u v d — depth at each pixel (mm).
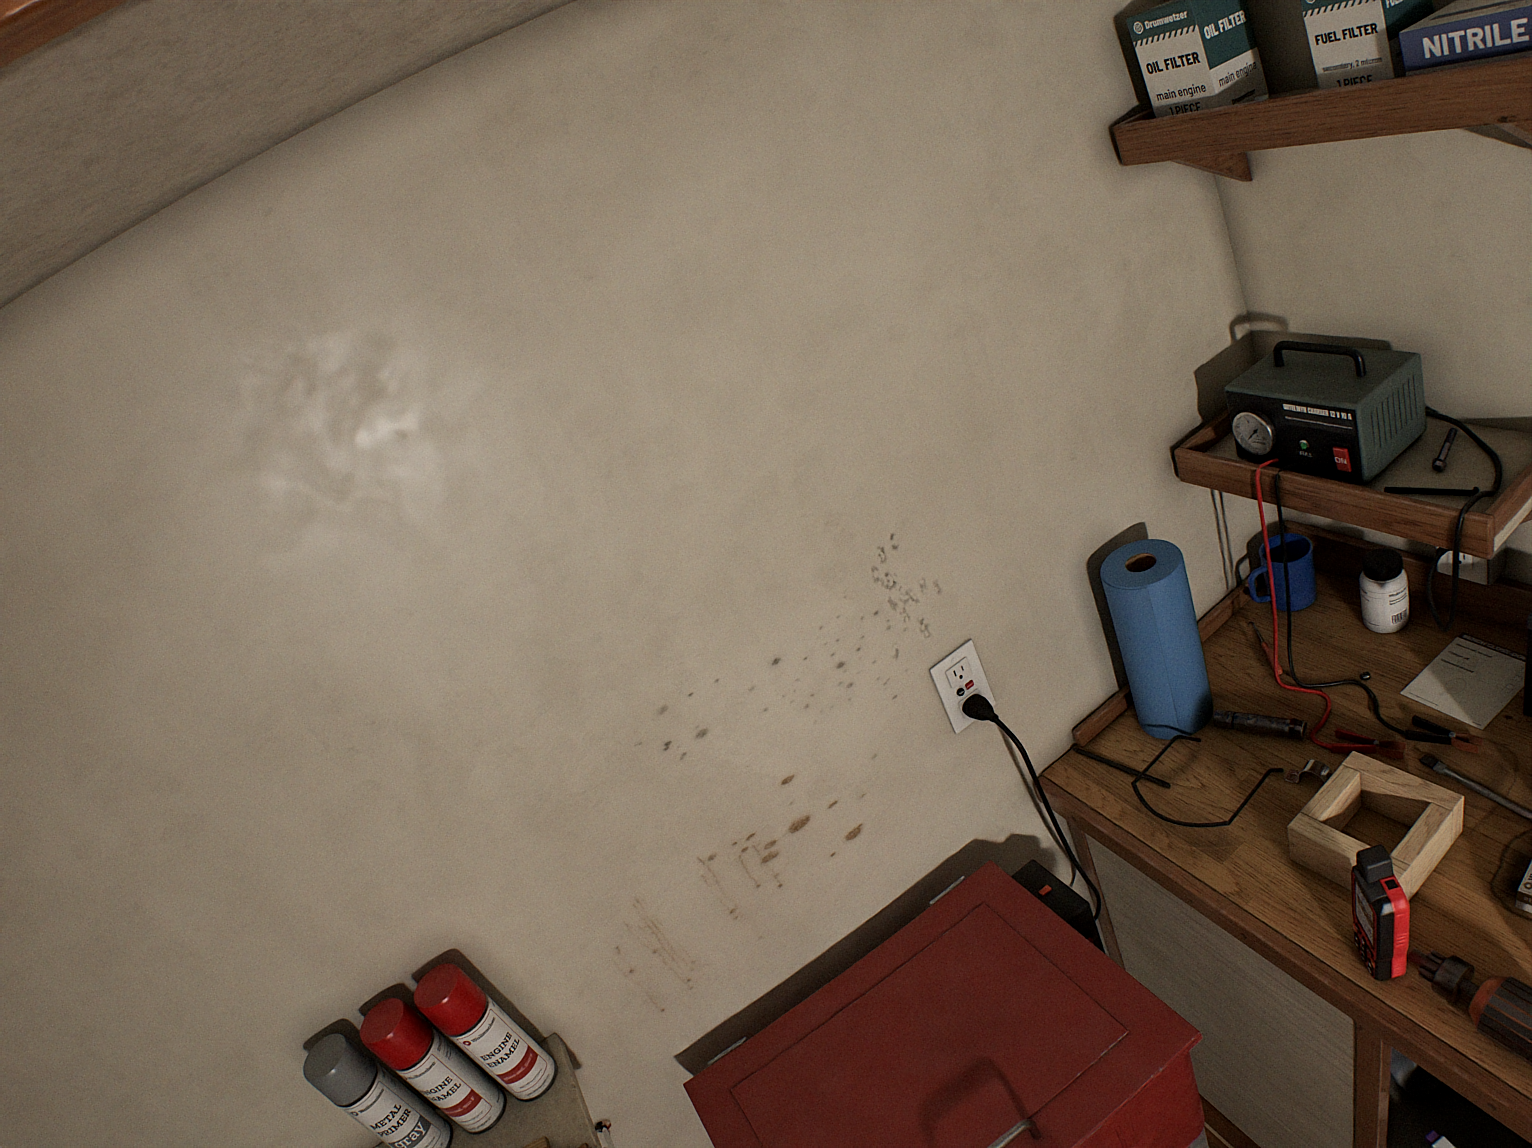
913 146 933
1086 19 975
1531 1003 650
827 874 1152
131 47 355
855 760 1117
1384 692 1072
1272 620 1284
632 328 868
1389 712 1043
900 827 1181
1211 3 876
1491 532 803
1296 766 1052
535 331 832
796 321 934
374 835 895
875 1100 942
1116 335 1113
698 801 1041
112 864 789
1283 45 917
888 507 1039
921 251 970
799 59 857
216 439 741
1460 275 888
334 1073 858
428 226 767
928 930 1120
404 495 823
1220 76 907
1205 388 1206
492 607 886
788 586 1014
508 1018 960
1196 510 1260
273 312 733
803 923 1160
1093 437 1140
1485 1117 1163
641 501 920
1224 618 1327
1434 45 665
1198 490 1251
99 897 790
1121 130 1000
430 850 924
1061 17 961
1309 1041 986
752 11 825
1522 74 594
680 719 1003
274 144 688
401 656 861
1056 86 983
